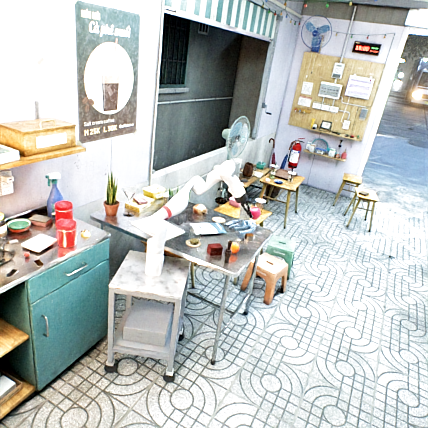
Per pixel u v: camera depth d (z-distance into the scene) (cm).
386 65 483.7
